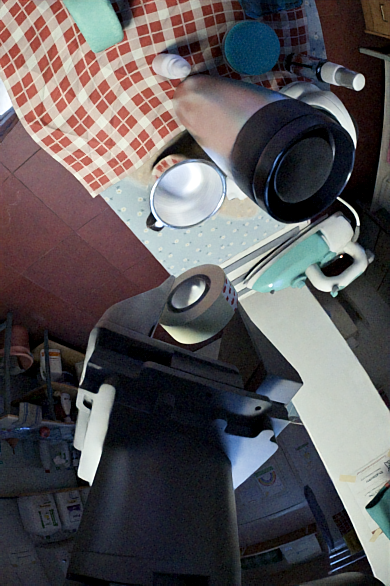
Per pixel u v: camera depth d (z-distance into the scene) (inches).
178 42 7.95
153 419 3.22
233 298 6.29
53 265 54.48
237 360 5.25
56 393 62.74
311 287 94.76
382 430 17.86
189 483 2.64
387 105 40.02
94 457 3.66
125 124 10.14
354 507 15.31
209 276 6.63
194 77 8.77
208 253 18.96
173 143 11.70
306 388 22.75
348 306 99.81
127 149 11.08
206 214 13.36
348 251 20.56
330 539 37.97
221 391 3.28
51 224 46.80
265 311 28.31
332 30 31.15
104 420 3.27
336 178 6.36
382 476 15.68
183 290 7.16
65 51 6.78
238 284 24.43
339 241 20.06
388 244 71.31
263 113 5.20
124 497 2.37
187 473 2.76
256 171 5.48
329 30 31.16
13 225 43.23
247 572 60.86
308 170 5.91
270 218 18.35
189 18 7.17
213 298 5.88
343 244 20.29
